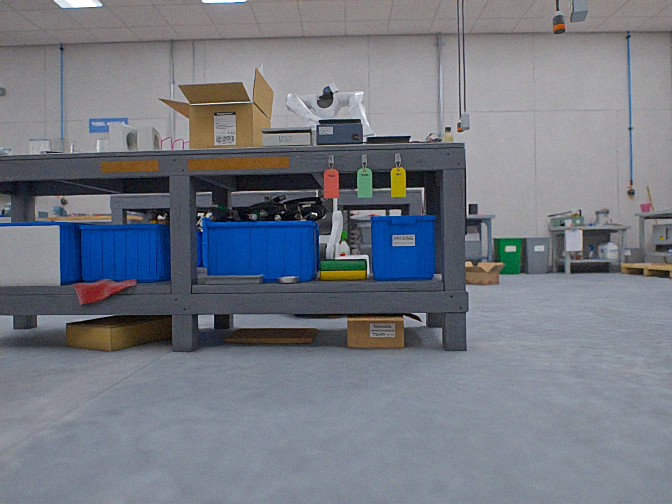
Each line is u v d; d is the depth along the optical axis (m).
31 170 2.210
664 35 7.374
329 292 2.158
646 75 7.382
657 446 1.092
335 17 6.838
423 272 2.256
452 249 2.120
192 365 1.932
